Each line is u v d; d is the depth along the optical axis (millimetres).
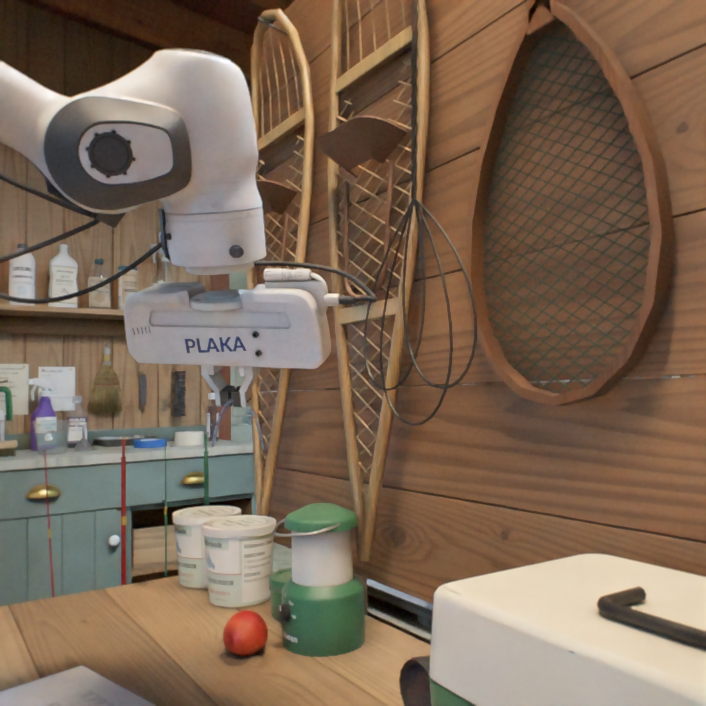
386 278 905
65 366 2580
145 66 540
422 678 703
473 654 447
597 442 656
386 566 948
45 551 2058
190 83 535
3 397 2453
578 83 673
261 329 612
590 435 663
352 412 948
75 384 2596
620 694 350
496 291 774
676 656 356
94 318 2608
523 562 734
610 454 644
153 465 2257
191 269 600
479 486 793
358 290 1018
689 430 578
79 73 2678
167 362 648
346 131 906
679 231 588
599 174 659
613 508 640
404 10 931
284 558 4401
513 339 740
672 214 594
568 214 689
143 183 523
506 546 755
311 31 1154
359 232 967
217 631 923
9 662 829
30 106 589
